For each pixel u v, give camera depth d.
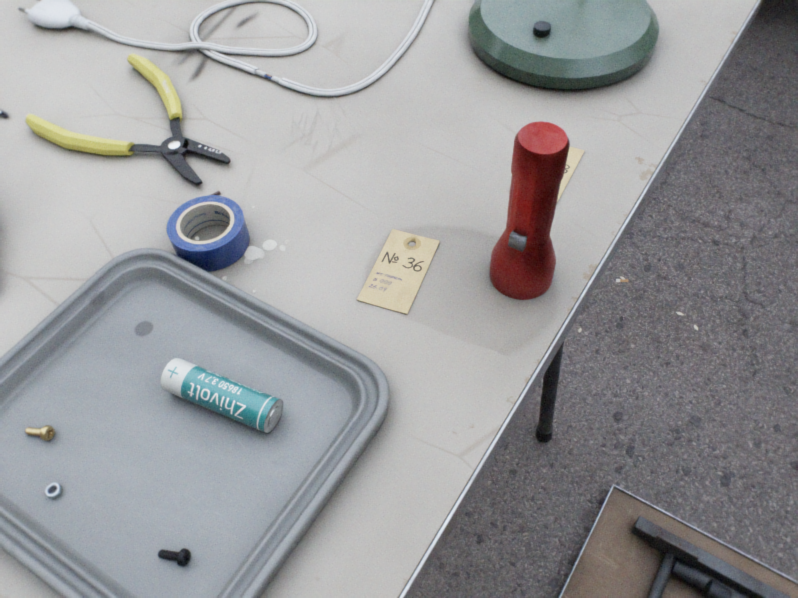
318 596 0.331
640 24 0.555
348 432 0.369
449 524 0.355
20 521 0.345
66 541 0.347
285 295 0.437
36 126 0.523
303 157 0.511
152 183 0.499
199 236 0.468
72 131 0.534
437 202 0.480
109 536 0.348
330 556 0.342
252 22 0.615
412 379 0.399
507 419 0.383
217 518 0.352
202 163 0.510
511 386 0.395
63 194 0.494
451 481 0.363
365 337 0.417
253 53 0.583
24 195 0.495
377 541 0.345
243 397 0.371
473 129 0.524
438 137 0.520
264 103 0.548
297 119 0.536
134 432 0.381
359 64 0.575
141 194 0.492
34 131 0.527
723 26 0.593
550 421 1.124
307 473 0.365
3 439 0.381
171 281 0.438
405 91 0.553
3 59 0.592
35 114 0.548
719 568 1.005
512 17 0.562
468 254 0.452
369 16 0.616
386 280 0.441
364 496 0.359
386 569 0.337
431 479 0.363
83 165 0.512
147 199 0.489
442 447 0.374
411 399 0.391
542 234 0.396
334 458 0.363
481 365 0.403
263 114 0.541
